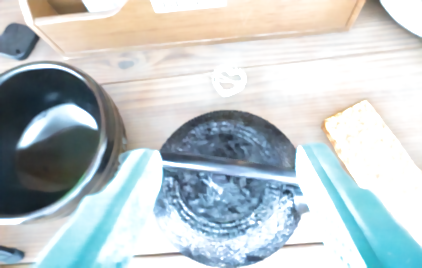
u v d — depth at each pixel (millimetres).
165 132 269
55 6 277
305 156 106
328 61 273
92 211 81
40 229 253
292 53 279
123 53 300
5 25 327
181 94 279
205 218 179
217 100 273
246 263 195
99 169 194
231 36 279
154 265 235
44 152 258
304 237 230
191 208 182
